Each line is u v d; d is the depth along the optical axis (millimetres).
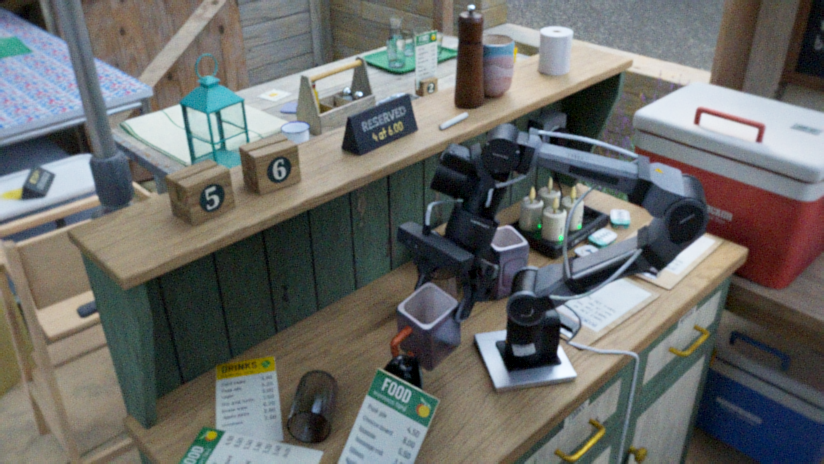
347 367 1276
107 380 2583
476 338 1314
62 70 2885
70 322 1916
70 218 3094
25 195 2072
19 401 2501
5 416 2442
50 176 2170
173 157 2318
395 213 1472
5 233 1976
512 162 1065
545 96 1416
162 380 1214
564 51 1491
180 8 3569
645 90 3124
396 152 1212
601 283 1140
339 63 3087
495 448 1116
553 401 1198
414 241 1092
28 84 2755
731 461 2050
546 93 1427
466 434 1141
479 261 1122
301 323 1381
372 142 1215
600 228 1639
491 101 1396
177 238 993
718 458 2060
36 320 1790
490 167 1077
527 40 3515
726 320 2077
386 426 1004
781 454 1980
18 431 2384
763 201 1579
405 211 1491
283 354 1307
